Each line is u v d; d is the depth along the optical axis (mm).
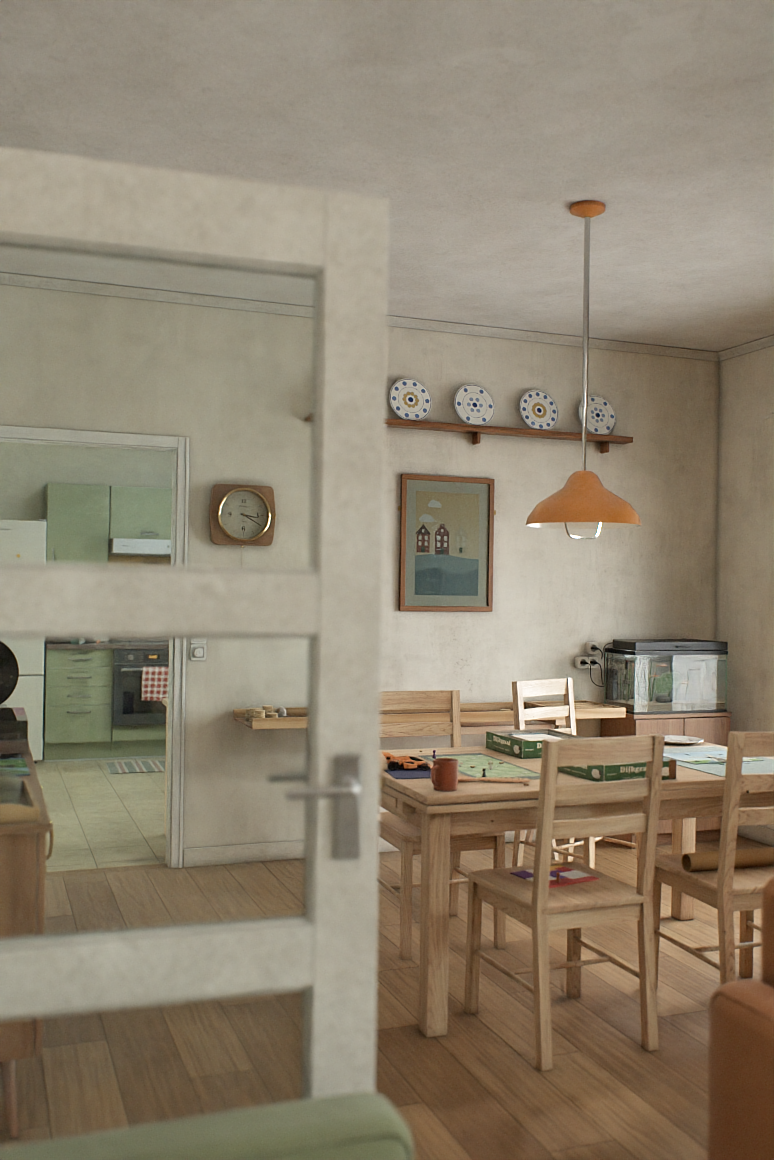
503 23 2674
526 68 2903
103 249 1664
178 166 3619
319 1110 1583
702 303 5229
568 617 5963
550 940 4198
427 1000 3271
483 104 3122
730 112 3149
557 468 5940
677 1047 3228
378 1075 3012
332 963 1767
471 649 5753
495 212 4013
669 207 3933
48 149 3494
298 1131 1526
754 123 3220
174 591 1690
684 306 5288
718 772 3721
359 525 1782
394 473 5598
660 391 6179
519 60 2859
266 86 3030
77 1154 1451
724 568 6247
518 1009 3502
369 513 1788
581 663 5944
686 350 6204
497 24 2679
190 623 1698
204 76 2977
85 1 2603
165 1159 1451
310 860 1762
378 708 1792
